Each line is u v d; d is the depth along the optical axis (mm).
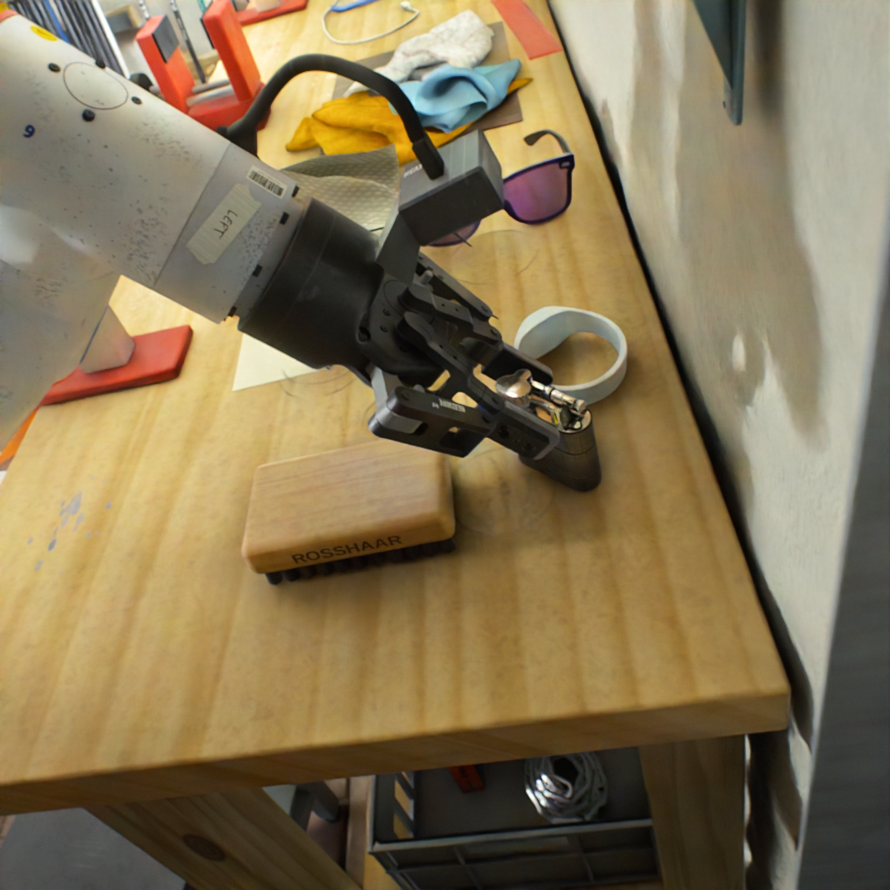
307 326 370
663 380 504
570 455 436
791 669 378
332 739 387
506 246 660
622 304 568
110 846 1033
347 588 450
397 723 385
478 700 382
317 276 363
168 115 349
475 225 668
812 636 338
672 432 471
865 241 199
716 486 436
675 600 394
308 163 763
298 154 905
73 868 1024
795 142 234
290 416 573
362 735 385
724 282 371
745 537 423
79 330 415
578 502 452
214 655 440
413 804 984
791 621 363
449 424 376
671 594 396
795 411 300
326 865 729
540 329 532
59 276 372
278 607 453
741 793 498
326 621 438
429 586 437
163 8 2061
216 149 354
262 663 429
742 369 367
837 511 270
